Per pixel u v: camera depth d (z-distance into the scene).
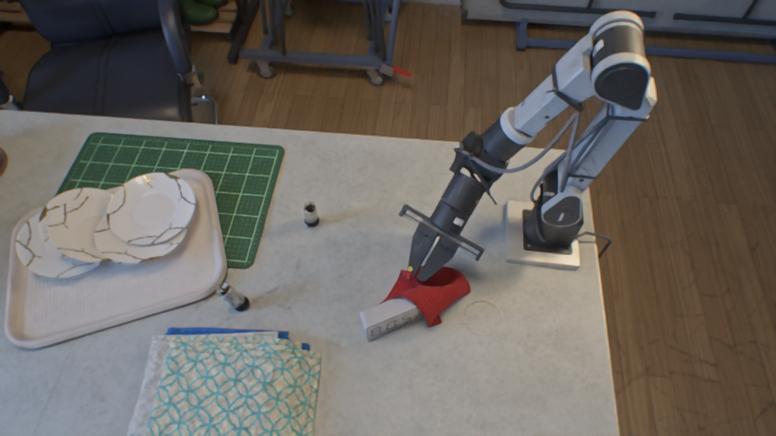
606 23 0.589
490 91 2.190
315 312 0.870
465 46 2.350
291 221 0.970
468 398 0.790
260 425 0.730
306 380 0.788
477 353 0.828
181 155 1.058
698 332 1.600
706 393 1.499
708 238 1.784
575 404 0.783
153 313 0.863
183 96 1.530
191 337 0.808
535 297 0.880
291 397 0.761
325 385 0.804
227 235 0.951
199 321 0.864
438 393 0.795
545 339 0.839
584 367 0.813
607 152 0.691
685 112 2.112
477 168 0.767
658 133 2.051
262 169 1.035
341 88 2.211
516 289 0.888
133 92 1.509
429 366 0.818
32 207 0.995
